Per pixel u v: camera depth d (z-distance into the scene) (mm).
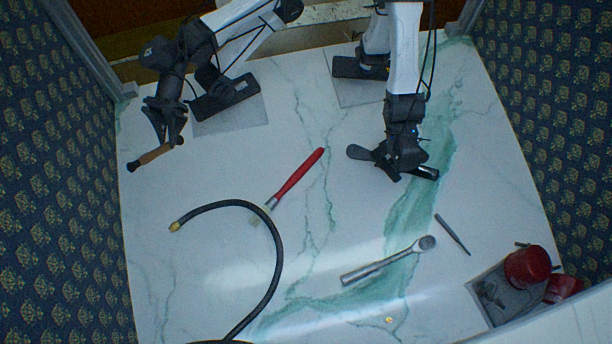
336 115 1121
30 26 667
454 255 991
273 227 978
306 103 1133
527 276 872
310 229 1013
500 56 1084
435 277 972
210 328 929
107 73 1000
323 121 1114
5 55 571
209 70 975
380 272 977
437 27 2105
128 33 1937
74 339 625
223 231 1010
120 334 825
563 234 955
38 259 583
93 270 782
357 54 1056
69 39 839
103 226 889
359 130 1106
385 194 1045
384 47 972
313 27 2182
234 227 1014
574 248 915
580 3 717
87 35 885
